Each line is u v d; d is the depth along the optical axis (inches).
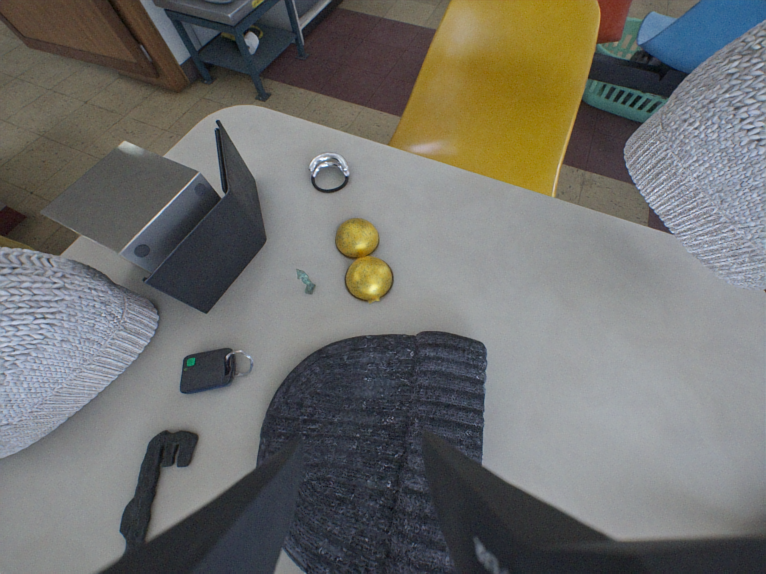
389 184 15.08
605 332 11.74
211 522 2.13
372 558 8.30
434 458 3.34
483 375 10.15
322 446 9.51
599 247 13.39
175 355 11.53
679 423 10.34
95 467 9.96
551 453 10.00
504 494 2.42
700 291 12.43
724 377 10.97
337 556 8.34
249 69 58.02
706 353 11.35
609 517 9.25
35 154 57.10
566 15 18.88
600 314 12.05
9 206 51.74
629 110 58.19
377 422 9.76
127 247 9.07
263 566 2.57
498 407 10.62
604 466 9.83
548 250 13.35
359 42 72.13
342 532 8.60
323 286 12.71
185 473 9.86
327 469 9.26
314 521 8.73
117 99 63.90
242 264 12.84
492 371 11.15
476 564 2.45
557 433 10.25
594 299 12.33
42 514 9.42
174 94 64.39
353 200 14.67
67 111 62.41
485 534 2.31
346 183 14.94
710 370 11.08
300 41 66.73
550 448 10.06
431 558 8.12
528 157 25.71
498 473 9.78
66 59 70.53
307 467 9.30
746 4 29.20
